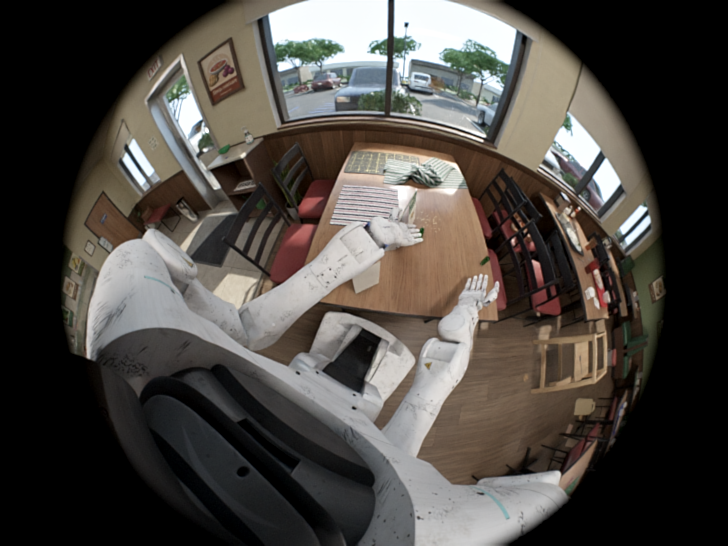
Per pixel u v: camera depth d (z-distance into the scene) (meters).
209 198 1.795
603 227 0.669
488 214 1.476
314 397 0.120
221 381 0.069
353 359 0.529
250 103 0.720
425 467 0.055
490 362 1.052
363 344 0.683
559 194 0.781
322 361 0.354
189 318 0.067
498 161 0.935
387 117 0.936
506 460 0.561
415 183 0.814
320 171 1.409
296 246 0.960
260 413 0.064
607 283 0.529
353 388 0.365
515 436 0.677
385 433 0.228
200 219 1.875
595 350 0.327
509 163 0.897
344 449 0.066
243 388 0.070
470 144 0.900
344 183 0.815
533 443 0.553
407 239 0.504
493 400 0.903
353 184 0.809
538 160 0.730
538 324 1.131
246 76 0.484
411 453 0.187
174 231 1.854
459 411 0.910
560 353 0.831
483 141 0.853
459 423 0.863
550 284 0.490
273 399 0.083
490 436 0.750
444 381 0.266
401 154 0.957
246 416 0.059
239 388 0.070
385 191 0.779
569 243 0.676
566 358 0.893
